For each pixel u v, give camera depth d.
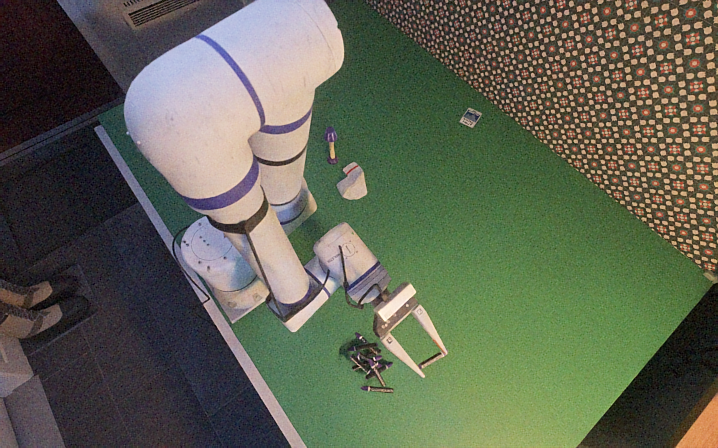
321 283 0.876
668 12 0.902
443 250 1.223
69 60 2.093
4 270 1.942
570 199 1.316
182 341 1.792
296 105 0.487
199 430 1.627
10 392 1.670
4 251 1.989
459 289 1.165
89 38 2.055
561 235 1.253
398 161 1.381
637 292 1.167
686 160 1.058
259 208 0.546
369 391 1.032
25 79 2.028
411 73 1.586
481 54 1.420
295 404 1.015
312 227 1.255
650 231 1.263
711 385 0.927
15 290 1.681
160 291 1.900
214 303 1.139
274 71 0.414
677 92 0.982
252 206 0.530
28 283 1.912
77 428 1.625
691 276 1.193
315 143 1.414
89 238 2.027
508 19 1.248
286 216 0.899
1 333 1.575
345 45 1.659
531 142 1.428
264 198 0.557
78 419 1.640
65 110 2.262
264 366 1.058
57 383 1.704
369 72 1.586
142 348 1.777
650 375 1.235
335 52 0.461
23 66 1.980
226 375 1.728
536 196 1.320
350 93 1.530
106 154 2.270
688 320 1.368
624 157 1.200
